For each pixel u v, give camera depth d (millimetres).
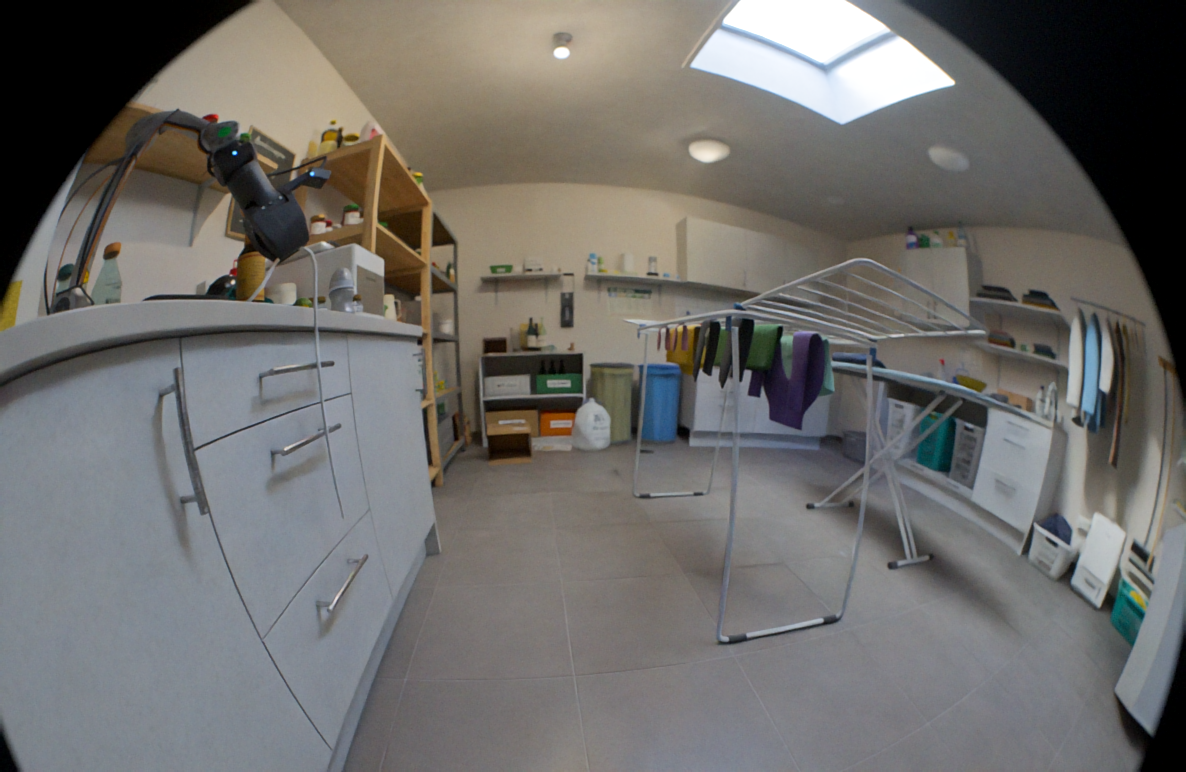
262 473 448
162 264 393
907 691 757
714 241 2733
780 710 801
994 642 805
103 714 106
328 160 815
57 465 88
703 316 938
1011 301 1113
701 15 445
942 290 1752
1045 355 975
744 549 1575
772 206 2606
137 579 200
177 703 220
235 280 540
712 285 2956
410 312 1774
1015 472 1338
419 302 1938
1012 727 473
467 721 807
